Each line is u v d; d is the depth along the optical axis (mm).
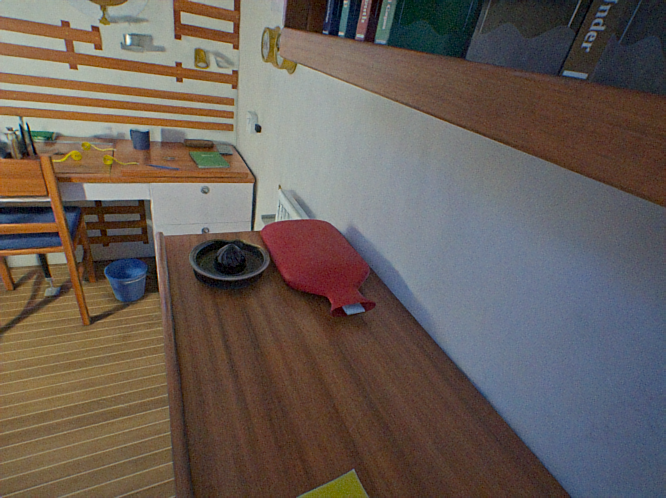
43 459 1193
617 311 396
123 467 1214
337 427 479
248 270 737
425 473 447
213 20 1725
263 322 624
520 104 256
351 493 409
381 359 599
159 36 1673
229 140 2065
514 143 263
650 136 191
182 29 1688
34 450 1211
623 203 382
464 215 582
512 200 501
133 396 1438
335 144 967
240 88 1884
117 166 1526
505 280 522
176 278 685
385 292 767
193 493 384
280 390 513
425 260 676
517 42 375
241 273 722
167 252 752
